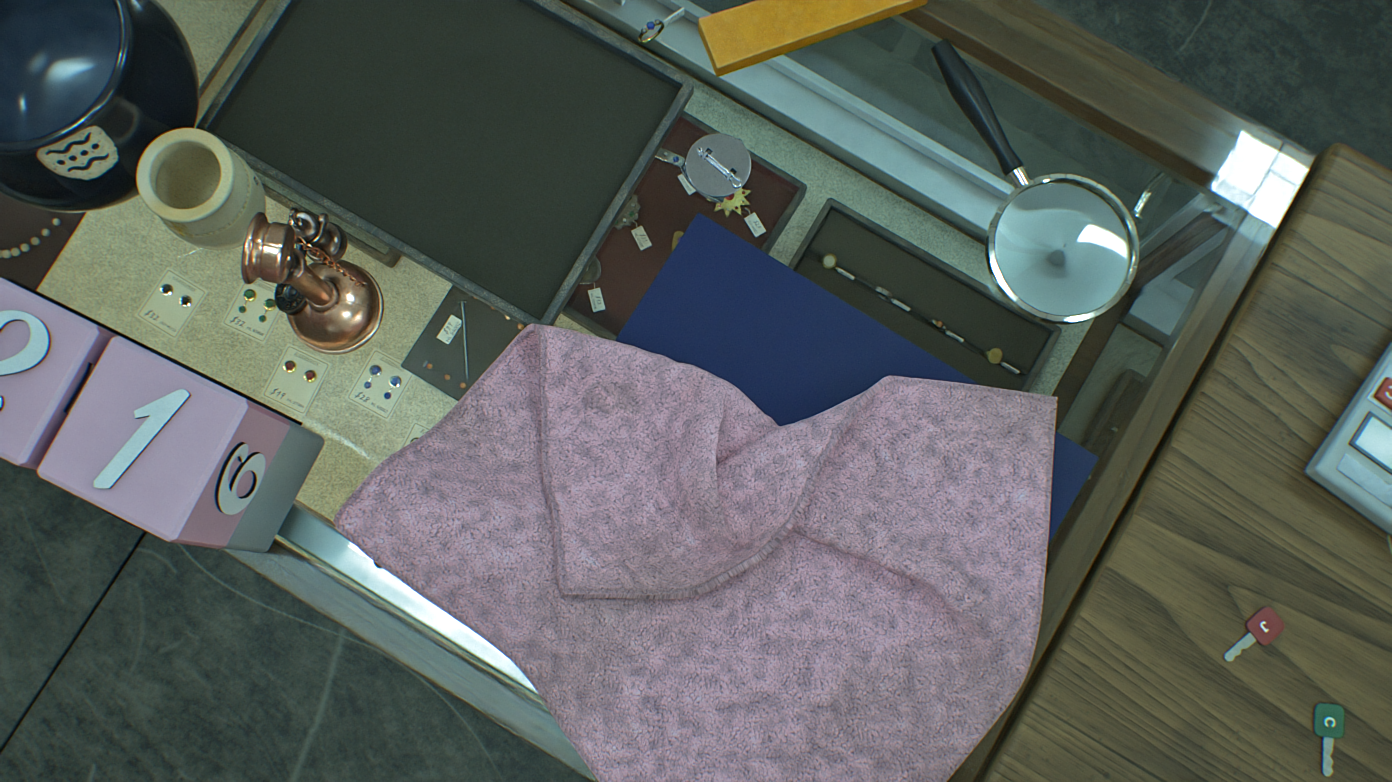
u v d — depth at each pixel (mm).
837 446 839
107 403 682
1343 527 839
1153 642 827
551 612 793
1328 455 823
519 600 795
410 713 1714
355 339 835
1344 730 820
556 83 874
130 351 686
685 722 806
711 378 830
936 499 836
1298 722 821
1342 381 854
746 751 811
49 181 777
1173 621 830
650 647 800
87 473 676
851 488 830
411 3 882
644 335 855
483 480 812
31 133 856
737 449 835
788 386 850
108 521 1749
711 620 822
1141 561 835
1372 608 832
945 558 818
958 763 811
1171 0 1873
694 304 858
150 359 686
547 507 813
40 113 860
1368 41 1866
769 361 853
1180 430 850
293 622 1731
